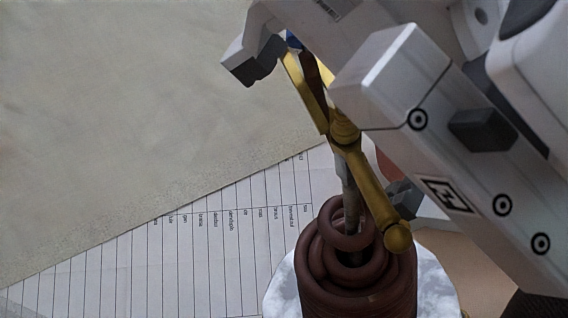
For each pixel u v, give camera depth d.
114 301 0.612
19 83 0.703
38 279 0.623
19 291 0.619
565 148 0.301
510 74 0.294
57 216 0.645
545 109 0.295
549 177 0.339
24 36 0.727
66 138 0.677
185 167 0.660
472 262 0.615
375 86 0.319
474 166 0.330
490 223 0.335
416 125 0.323
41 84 0.702
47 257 0.630
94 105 0.690
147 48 0.715
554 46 0.289
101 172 0.661
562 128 0.297
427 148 0.325
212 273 0.619
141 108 0.687
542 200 0.338
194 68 0.703
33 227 0.642
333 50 0.408
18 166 0.667
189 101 0.688
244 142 0.668
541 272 0.339
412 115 0.322
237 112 0.681
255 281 0.615
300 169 0.656
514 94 0.298
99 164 0.665
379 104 0.320
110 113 0.686
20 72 0.708
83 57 0.713
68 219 0.643
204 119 0.680
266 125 0.674
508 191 0.334
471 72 0.361
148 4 0.737
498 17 0.379
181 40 0.717
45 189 0.656
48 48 0.719
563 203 0.341
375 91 0.319
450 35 0.387
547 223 0.339
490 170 0.332
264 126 0.674
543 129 0.300
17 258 0.630
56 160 0.668
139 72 0.704
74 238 0.636
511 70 0.293
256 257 0.624
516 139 0.315
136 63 0.708
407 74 0.323
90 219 0.643
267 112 0.680
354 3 0.390
